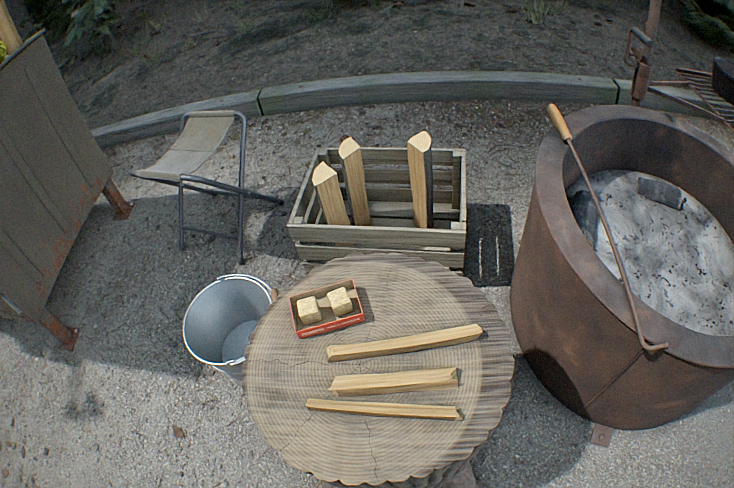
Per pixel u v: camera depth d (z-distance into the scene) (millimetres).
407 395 540
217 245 1413
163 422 1005
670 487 679
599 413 813
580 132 902
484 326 590
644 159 1022
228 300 1082
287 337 621
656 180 1033
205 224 1491
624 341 610
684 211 944
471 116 1700
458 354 568
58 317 1294
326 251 1137
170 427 994
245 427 986
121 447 952
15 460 883
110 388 1084
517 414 921
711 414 763
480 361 556
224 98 1910
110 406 1042
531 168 1460
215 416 1012
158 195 1656
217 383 1076
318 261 1236
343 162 1107
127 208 1628
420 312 620
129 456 934
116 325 1241
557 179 802
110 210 1659
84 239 1563
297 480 884
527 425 898
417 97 1809
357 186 1199
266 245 1381
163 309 1263
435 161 1232
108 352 1172
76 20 2632
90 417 1016
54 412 1025
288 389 565
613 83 1632
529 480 806
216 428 988
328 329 614
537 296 859
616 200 1004
